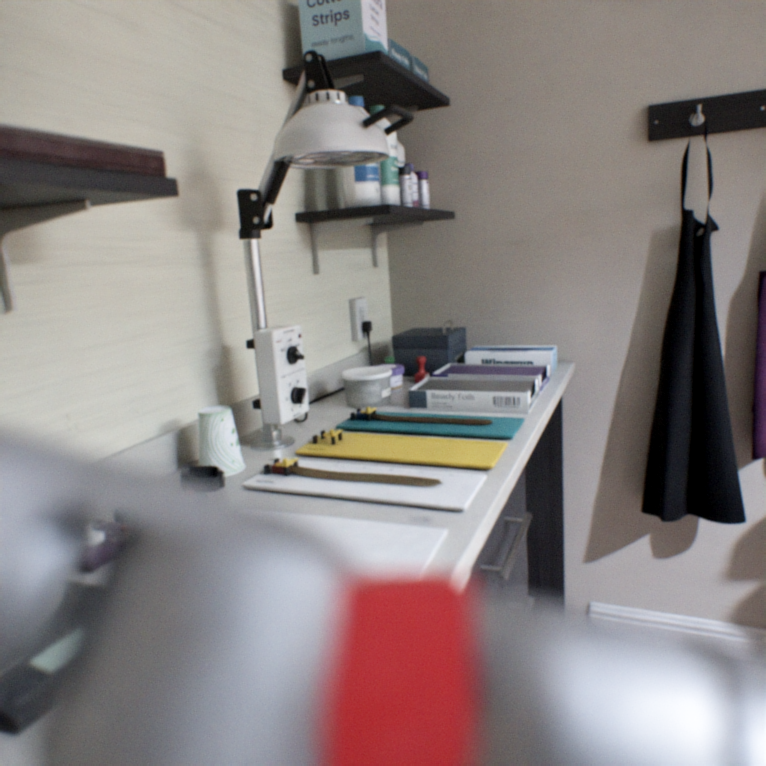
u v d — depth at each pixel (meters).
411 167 1.660
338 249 1.663
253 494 0.938
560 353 1.832
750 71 1.519
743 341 1.643
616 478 1.844
